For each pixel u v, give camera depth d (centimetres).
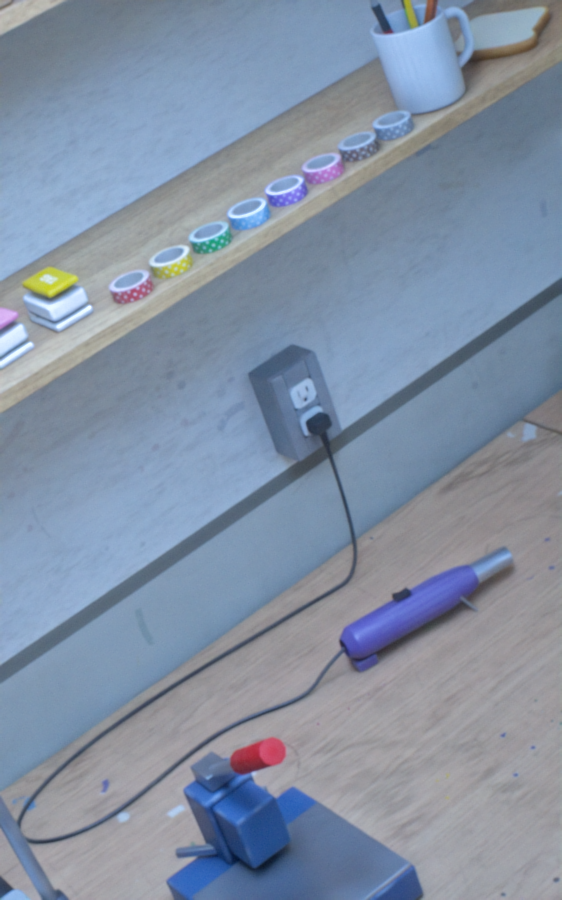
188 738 204.2
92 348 172.8
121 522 209.2
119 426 205.5
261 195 185.6
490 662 194.3
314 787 188.7
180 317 205.4
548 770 176.6
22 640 207.2
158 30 194.0
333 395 218.9
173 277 176.5
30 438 200.4
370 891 165.6
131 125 195.7
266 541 220.1
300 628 213.5
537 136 223.7
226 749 199.9
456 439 230.5
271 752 157.0
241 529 217.7
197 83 198.1
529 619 197.8
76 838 196.9
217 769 171.3
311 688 201.5
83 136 193.3
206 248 177.8
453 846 173.1
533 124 222.8
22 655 207.7
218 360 209.5
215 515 215.3
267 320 211.2
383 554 219.5
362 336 218.6
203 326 207.2
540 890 163.5
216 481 214.0
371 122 191.4
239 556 218.7
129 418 205.8
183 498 212.4
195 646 219.3
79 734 214.6
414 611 200.1
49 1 160.8
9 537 202.6
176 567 214.7
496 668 193.1
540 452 224.5
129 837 193.6
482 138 219.4
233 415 212.6
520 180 224.2
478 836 172.9
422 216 218.1
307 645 210.1
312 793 188.1
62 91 190.6
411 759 186.3
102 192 196.2
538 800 173.6
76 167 193.9
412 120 185.7
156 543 212.3
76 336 173.5
